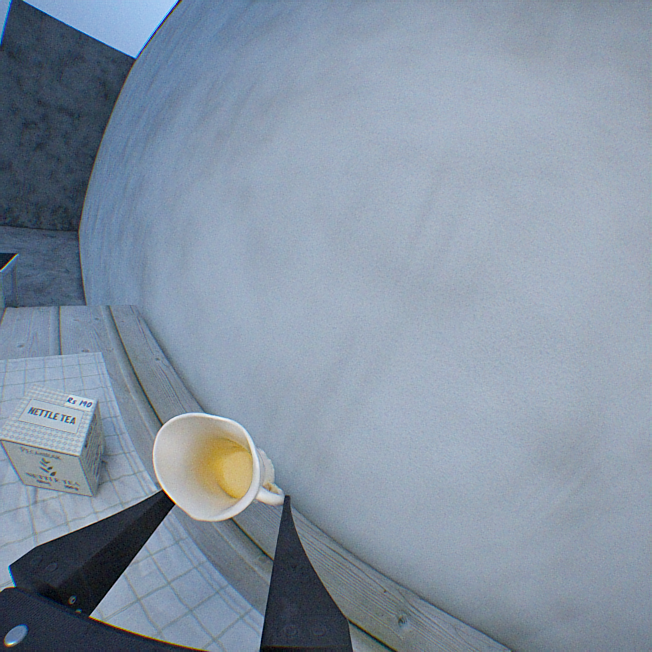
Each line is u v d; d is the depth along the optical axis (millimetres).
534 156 177
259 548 243
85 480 174
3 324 279
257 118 381
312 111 316
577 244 167
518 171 190
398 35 227
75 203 2886
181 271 515
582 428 166
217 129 453
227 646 118
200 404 497
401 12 216
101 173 1727
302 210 332
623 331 144
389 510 283
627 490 127
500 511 208
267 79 370
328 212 311
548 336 191
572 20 108
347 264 301
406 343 269
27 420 146
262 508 304
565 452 175
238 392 420
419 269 258
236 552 225
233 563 209
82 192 2900
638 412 131
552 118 156
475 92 195
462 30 180
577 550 147
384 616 188
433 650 146
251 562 220
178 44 790
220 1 561
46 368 286
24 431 135
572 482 166
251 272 387
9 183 1797
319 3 292
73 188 2724
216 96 471
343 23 271
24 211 2172
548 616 146
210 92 492
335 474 324
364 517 303
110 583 58
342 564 255
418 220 254
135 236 735
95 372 357
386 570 284
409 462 269
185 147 538
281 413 369
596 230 153
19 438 127
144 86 1101
